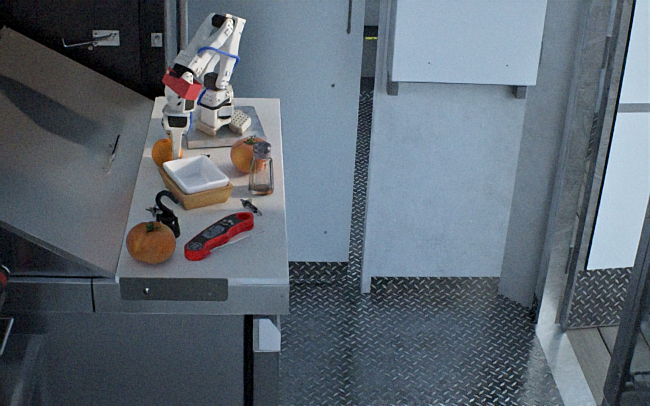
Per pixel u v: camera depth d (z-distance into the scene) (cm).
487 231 326.1
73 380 166.5
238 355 165.6
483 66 284.9
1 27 207.1
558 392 291.3
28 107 185.8
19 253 155.2
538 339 314.9
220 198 177.6
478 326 320.2
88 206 169.7
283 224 173.4
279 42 296.9
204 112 196.7
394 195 317.7
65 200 167.1
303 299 329.8
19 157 169.8
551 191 309.2
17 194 160.4
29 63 200.8
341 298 331.3
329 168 318.2
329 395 286.9
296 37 296.4
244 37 295.5
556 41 289.6
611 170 291.4
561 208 301.2
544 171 308.5
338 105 307.9
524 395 289.8
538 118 303.4
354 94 306.4
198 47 188.3
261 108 217.1
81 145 185.4
